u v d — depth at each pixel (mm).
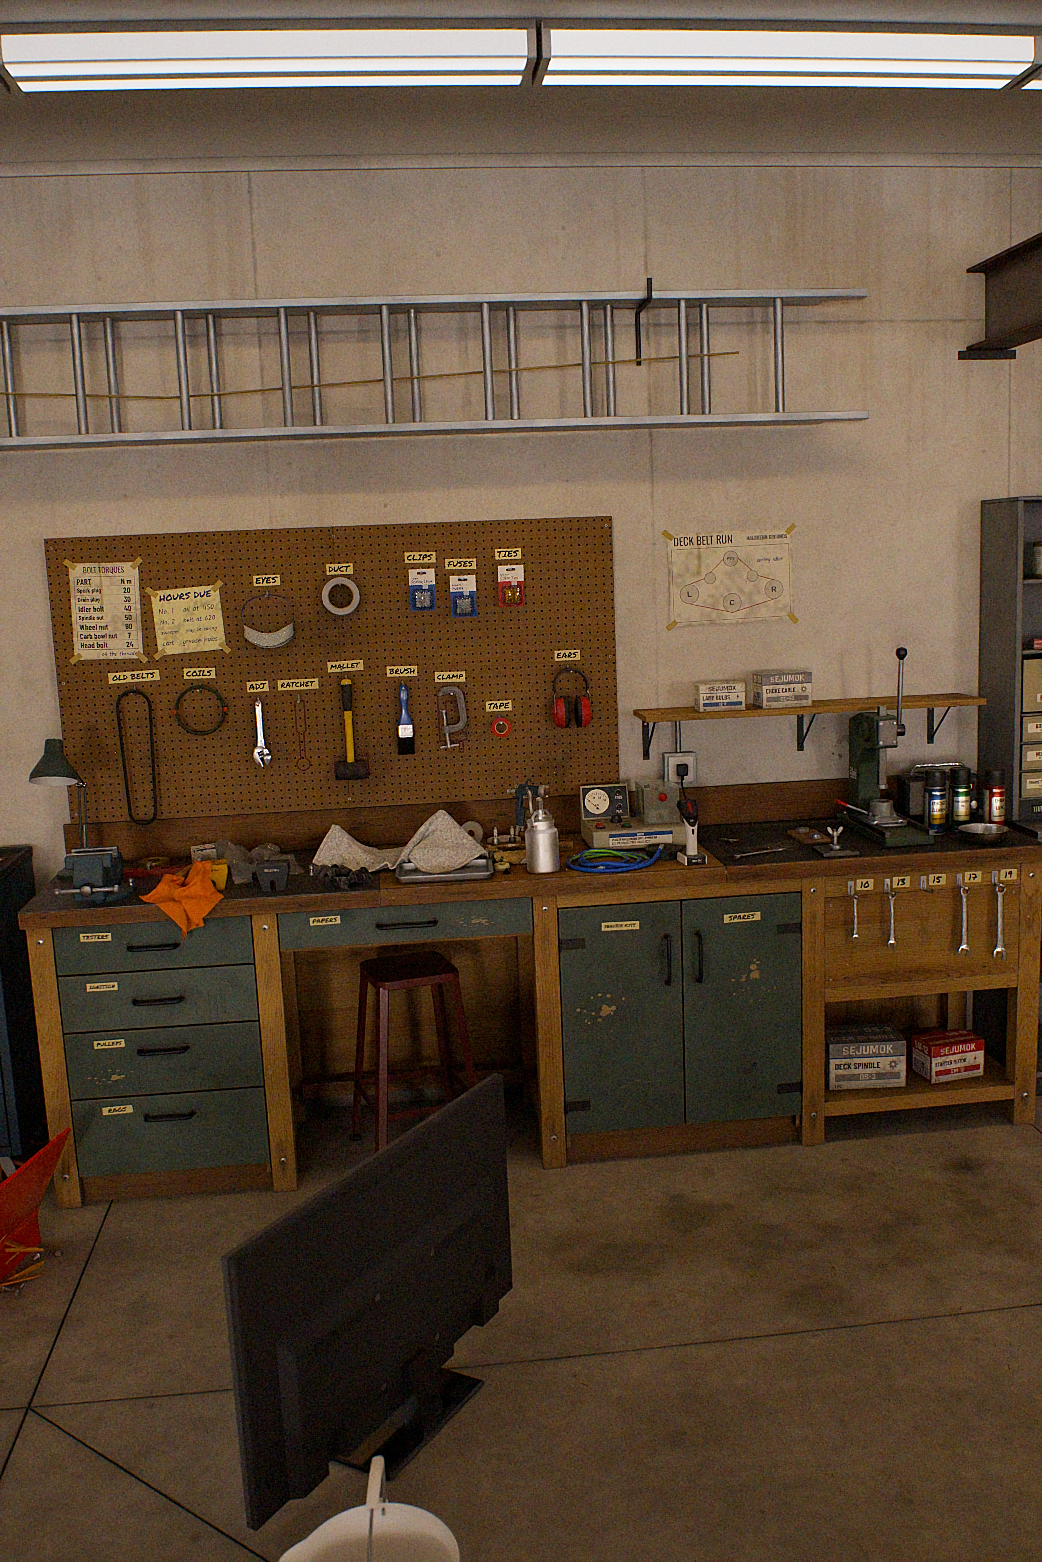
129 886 3854
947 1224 3556
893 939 3947
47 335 4031
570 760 4370
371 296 3959
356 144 3935
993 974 4055
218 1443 2769
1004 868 4001
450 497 4245
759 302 4164
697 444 4305
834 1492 2546
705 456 4314
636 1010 3939
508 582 4199
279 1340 2444
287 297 4092
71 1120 3803
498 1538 2463
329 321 4117
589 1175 3941
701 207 4186
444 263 4127
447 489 4240
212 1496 2605
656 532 4336
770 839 4221
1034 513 4453
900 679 4209
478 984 4458
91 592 4115
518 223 4132
